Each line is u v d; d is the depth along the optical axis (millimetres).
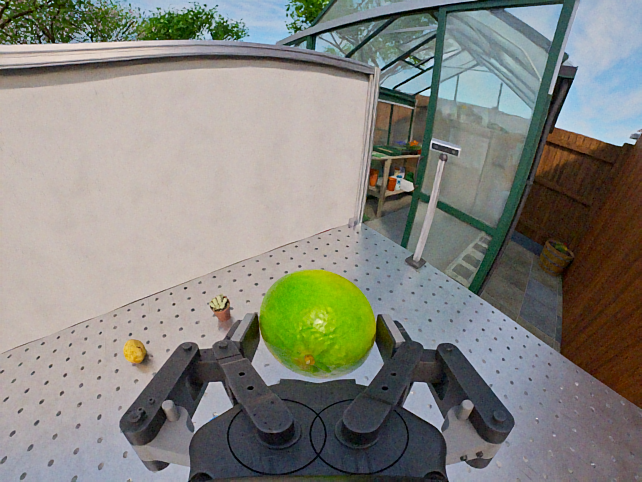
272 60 482
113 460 221
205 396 383
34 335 345
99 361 370
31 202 270
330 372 124
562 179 2085
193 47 337
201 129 477
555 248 2194
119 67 282
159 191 481
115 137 347
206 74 408
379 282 719
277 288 137
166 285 605
